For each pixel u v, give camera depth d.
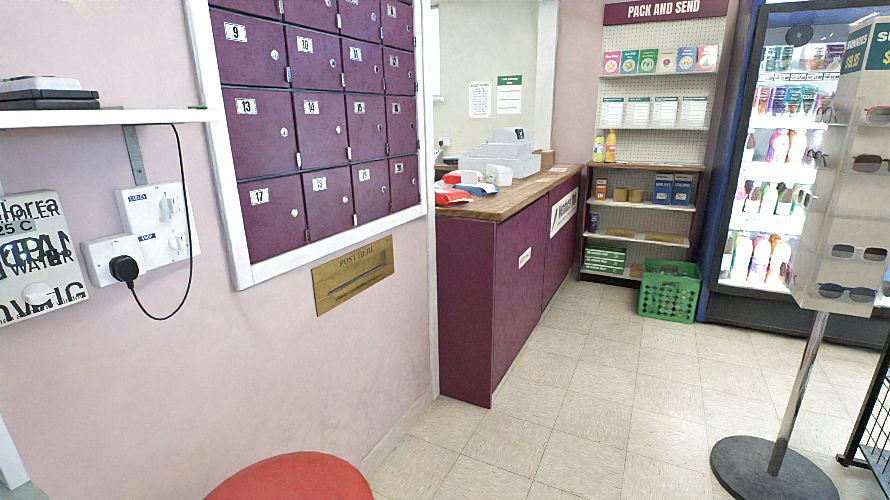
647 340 2.477
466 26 3.414
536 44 3.215
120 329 0.746
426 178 1.650
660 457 1.622
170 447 0.858
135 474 0.799
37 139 0.607
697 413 1.859
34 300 0.587
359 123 1.251
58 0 0.604
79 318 0.686
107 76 0.676
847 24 2.331
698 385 2.053
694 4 2.678
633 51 2.924
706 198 3.000
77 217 0.666
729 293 2.512
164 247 0.770
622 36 2.930
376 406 1.559
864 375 2.090
